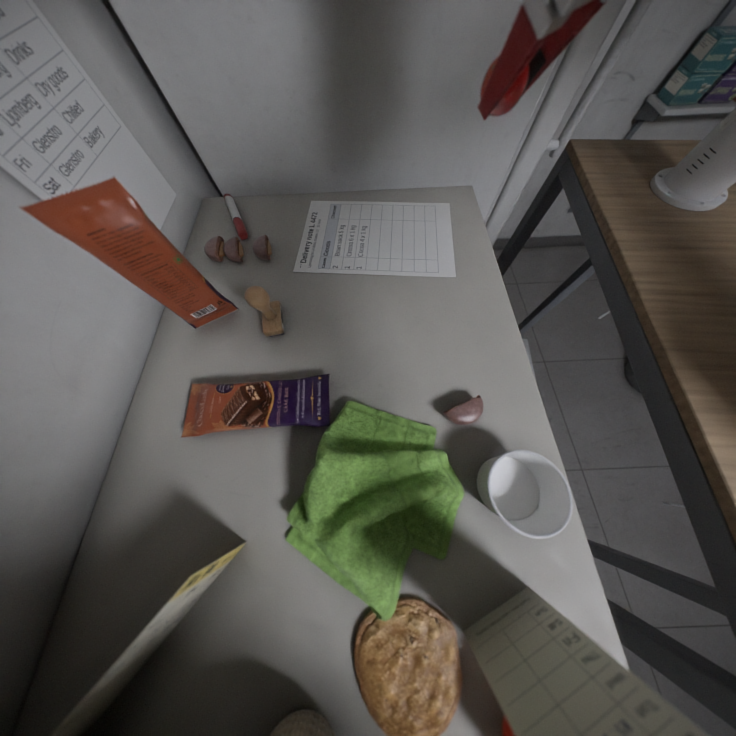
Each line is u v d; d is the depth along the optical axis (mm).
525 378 334
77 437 276
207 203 496
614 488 1073
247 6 311
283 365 350
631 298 376
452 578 251
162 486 291
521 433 306
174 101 389
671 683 838
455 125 431
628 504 1048
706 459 281
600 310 1435
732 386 305
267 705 219
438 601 244
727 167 382
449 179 515
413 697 211
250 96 387
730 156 373
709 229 412
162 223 397
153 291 284
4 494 220
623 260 392
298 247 441
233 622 242
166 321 384
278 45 341
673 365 318
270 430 314
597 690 147
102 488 292
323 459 245
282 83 375
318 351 358
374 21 326
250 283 411
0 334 222
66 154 273
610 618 237
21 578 228
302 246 441
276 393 307
